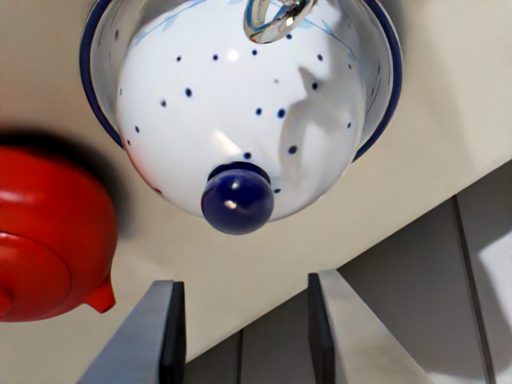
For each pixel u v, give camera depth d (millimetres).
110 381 123
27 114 393
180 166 314
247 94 307
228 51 309
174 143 311
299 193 333
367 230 472
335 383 140
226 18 316
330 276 166
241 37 313
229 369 609
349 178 446
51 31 368
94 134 406
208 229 455
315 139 323
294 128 316
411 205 465
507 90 423
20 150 388
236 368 606
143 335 138
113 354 131
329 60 329
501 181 550
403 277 553
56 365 510
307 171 327
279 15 239
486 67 412
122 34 362
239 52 310
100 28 347
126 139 328
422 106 422
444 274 531
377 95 395
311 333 163
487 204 545
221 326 507
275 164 317
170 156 314
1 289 374
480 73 414
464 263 528
